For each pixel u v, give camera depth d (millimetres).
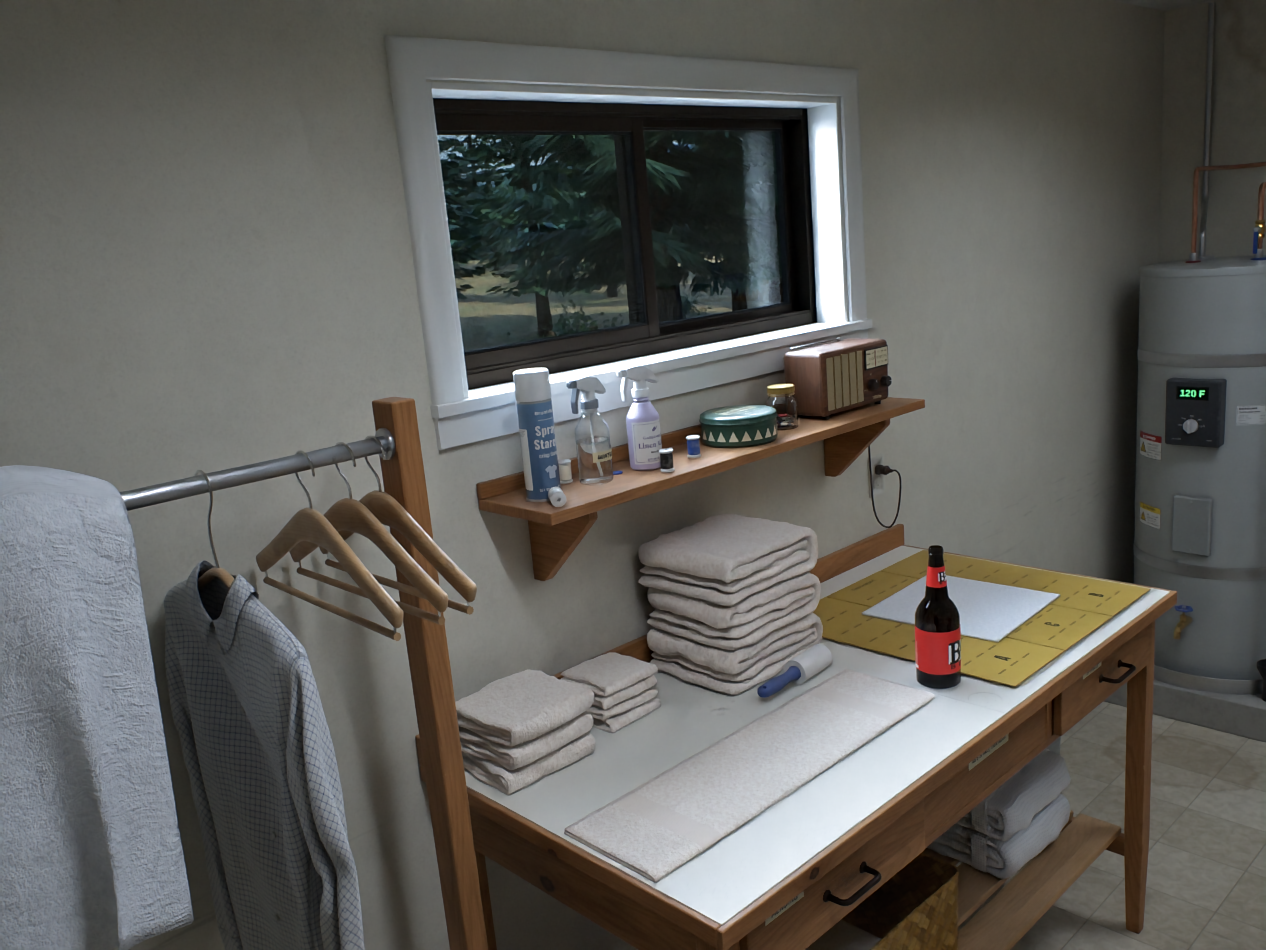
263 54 1611
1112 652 2226
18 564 1166
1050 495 3636
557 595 2134
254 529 1680
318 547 1760
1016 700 1986
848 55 2605
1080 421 3740
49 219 1434
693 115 2393
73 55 1433
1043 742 2144
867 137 2695
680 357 2274
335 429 1759
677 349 2432
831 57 2560
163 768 1289
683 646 2177
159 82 1512
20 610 1167
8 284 1408
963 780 1927
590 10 2036
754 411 2252
